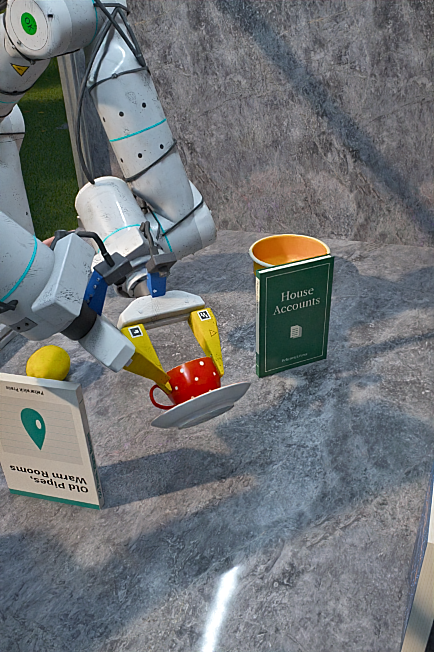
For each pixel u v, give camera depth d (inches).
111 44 36.06
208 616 28.12
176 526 32.67
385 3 51.94
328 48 55.18
